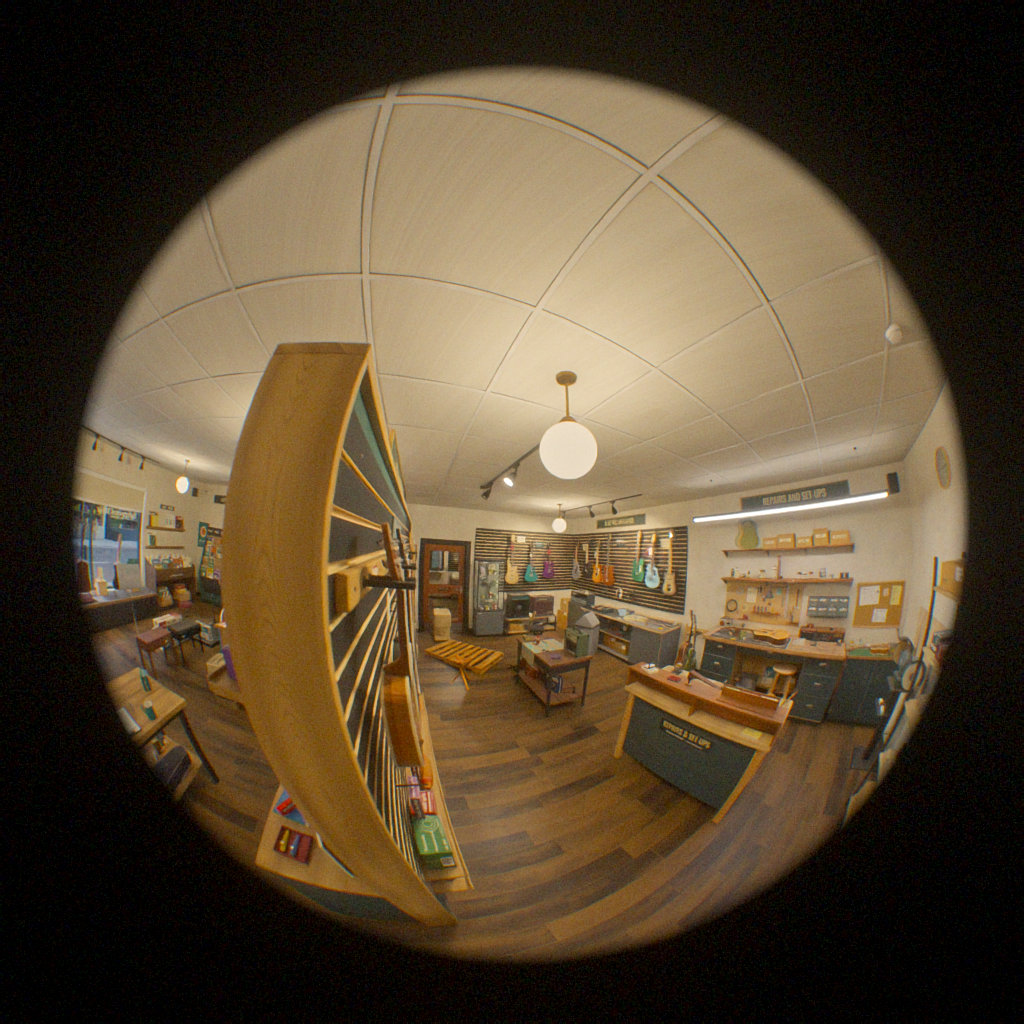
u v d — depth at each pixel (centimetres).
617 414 143.4
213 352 43.6
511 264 52.9
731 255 29.0
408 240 39.5
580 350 92.6
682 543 374.6
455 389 126.2
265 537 19.9
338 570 30.1
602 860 46.8
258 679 16.1
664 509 418.2
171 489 177.6
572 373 108.0
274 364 20.4
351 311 62.3
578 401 134.1
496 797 115.9
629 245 40.2
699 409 119.9
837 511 138.0
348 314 63.3
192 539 257.8
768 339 53.0
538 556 639.7
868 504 93.8
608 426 160.7
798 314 33.1
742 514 204.8
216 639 168.1
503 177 22.7
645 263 45.1
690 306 56.0
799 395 72.7
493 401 139.1
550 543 644.4
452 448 214.8
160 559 130.0
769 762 72.7
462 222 36.5
